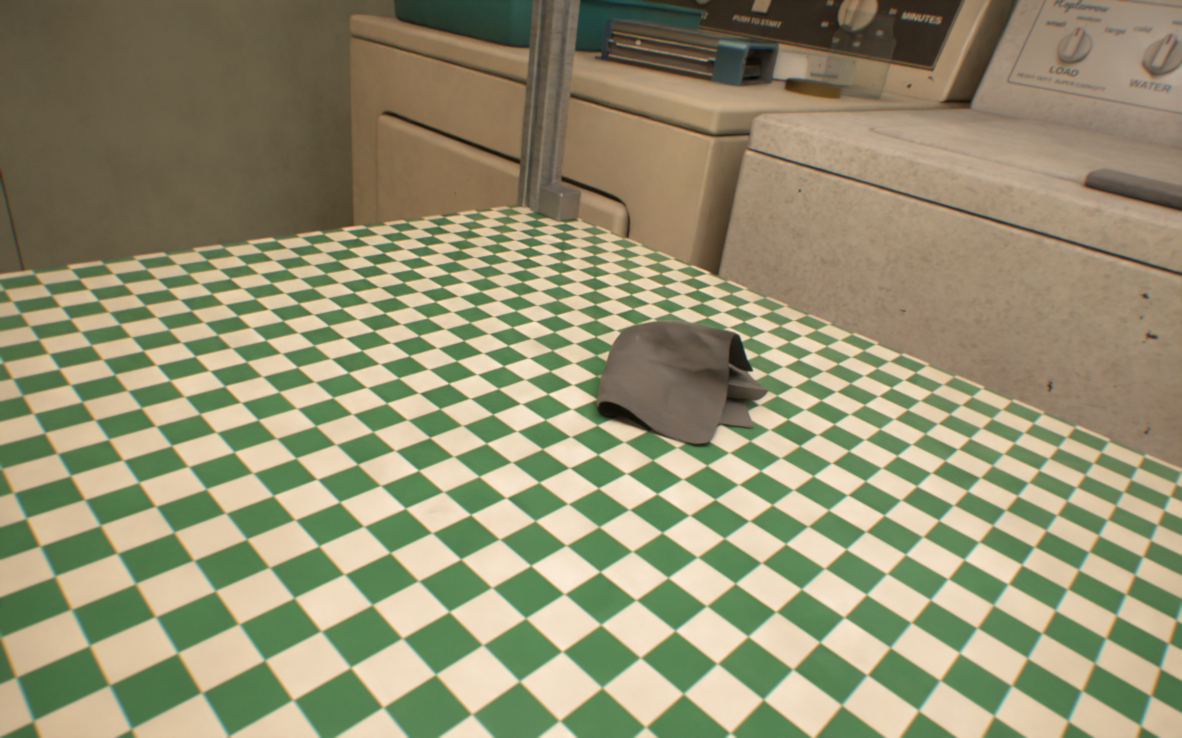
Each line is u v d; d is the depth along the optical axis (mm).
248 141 1535
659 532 316
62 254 1378
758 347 500
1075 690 267
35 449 308
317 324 445
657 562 299
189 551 270
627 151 780
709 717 237
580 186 864
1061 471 406
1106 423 532
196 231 1534
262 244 548
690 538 315
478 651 248
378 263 544
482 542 296
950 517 353
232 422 345
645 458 364
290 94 1557
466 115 952
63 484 292
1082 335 529
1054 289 534
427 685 234
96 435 322
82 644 229
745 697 246
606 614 270
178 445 324
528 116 684
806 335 530
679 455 370
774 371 470
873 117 769
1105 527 363
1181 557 349
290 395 372
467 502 316
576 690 239
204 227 1542
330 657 238
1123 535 359
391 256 560
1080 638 291
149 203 1449
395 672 236
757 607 284
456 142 977
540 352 451
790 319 553
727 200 764
